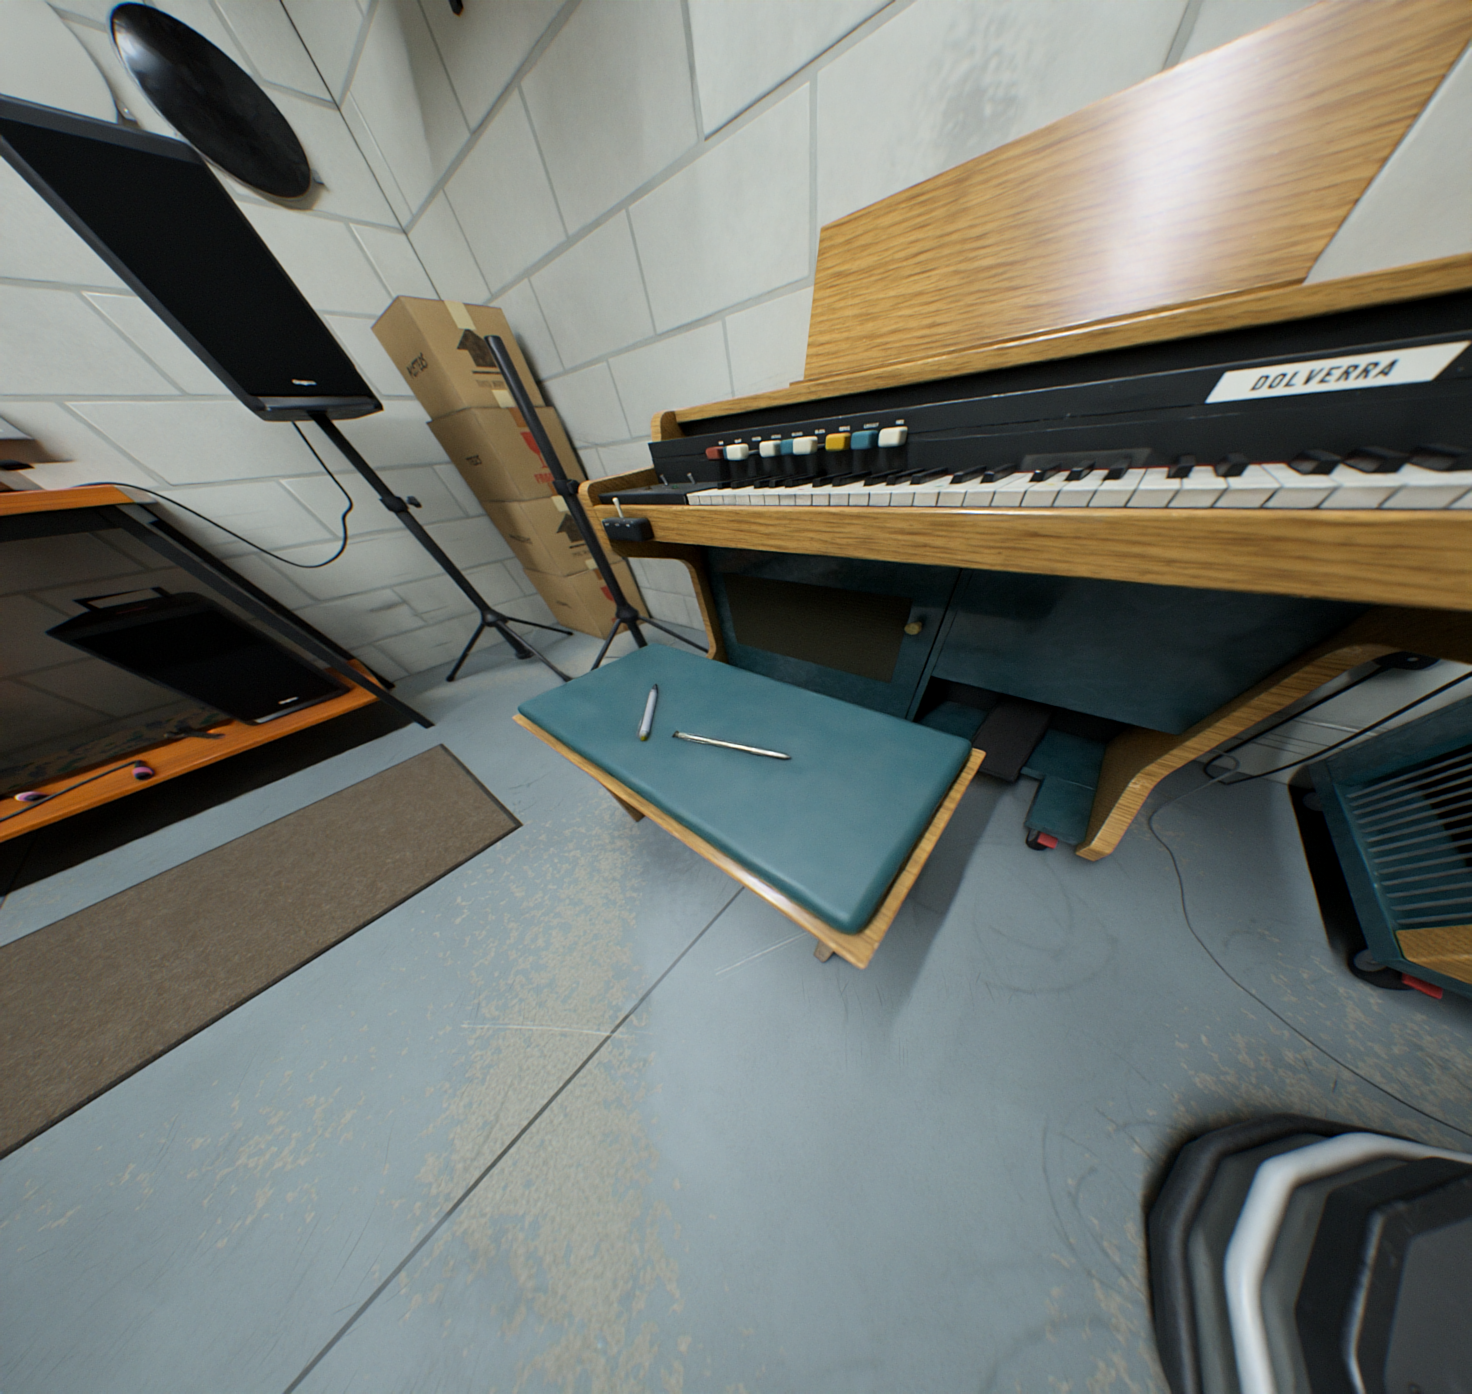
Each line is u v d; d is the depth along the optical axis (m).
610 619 1.725
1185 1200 0.349
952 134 0.481
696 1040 0.537
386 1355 0.364
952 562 0.356
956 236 0.413
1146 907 0.628
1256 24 0.352
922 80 0.466
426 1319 0.378
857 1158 0.437
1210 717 0.496
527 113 0.722
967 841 0.755
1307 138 0.285
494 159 0.813
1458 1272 0.244
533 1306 0.378
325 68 0.881
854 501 0.389
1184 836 0.723
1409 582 0.216
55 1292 0.410
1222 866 0.671
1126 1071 0.475
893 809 0.322
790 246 0.643
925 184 0.407
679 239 0.725
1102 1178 0.411
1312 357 0.257
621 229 0.769
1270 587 0.249
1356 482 0.217
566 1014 0.576
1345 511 0.216
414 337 0.975
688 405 0.965
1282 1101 0.444
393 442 1.266
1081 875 0.680
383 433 1.240
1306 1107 0.439
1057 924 0.618
